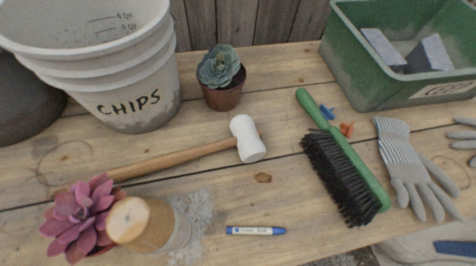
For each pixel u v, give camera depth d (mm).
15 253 327
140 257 332
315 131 423
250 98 536
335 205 397
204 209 378
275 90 558
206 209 378
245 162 417
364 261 1035
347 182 375
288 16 666
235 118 432
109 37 453
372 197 370
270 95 546
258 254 344
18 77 372
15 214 357
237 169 426
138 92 348
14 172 396
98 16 416
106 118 392
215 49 436
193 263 332
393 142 464
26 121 409
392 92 449
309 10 664
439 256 781
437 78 428
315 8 663
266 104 528
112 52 262
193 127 476
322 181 422
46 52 242
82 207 276
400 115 535
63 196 276
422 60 559
